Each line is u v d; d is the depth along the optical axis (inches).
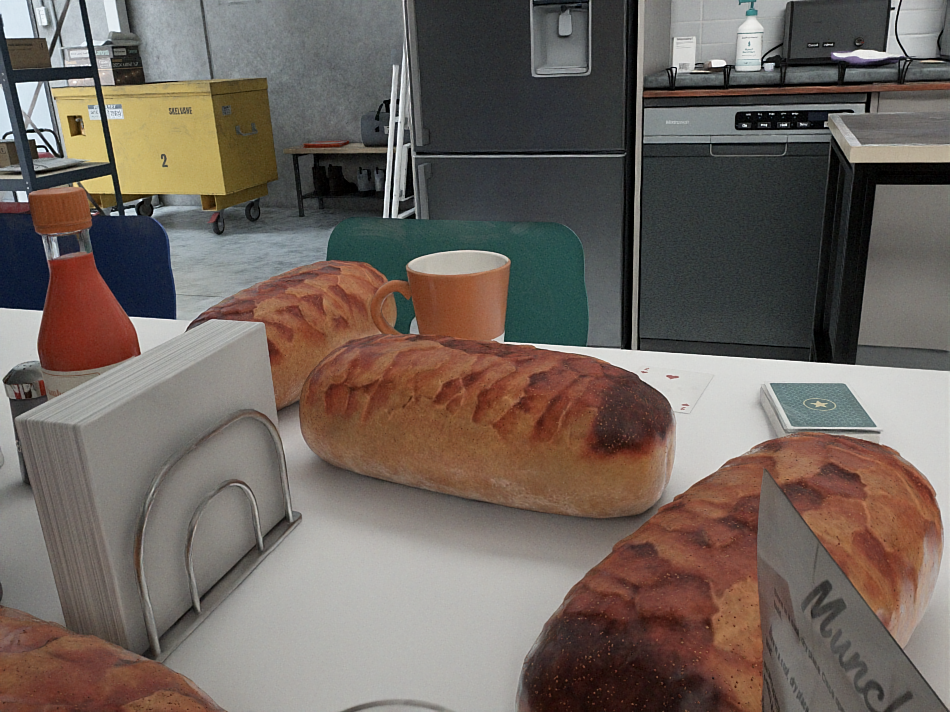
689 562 12.60
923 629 16.17
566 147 101.97
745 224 99.66
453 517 20.78
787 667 7.35
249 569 18.84
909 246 97.35
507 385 20.15
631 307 115.57
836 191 88.80
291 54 221.23
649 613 11.74
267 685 15.52
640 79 98.72
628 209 107.22
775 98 94.11
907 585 13.97
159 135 198.57
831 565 6.48
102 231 50.33
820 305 92.84
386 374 21.47
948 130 69.12
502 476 20.05
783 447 16.17
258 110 208.30
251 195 213.74
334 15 214.05
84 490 14.77
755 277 101.36
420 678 15.52
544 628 12.84
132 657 11.81
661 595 12.04
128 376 16.42
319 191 218.95
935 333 99.63
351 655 16.19
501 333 27.75
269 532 20.20
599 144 100.76
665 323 106.76
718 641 11.29
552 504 20.01
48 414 14.81
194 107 193.13
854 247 65.95
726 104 95.94
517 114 102.39
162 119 196.85
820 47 105.98
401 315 45.52
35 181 138.52
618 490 19.35
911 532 14.47
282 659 16.17
